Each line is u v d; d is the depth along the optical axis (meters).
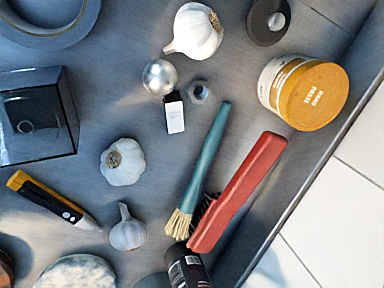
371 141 0.362
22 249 0.424
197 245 0.462
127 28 0.323
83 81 0.337
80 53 0.322
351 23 0.400
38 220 0.408
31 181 0.366
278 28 0.342
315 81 0.337
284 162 0.472
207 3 0.335
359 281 0.332
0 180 0.365
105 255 0.475
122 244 0.406
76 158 0.380
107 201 0.426
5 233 0.403
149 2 0.317
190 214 0.449
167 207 0.463
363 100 0.379
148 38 0.335
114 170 0.347
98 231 0.447
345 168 0.384
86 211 0.424
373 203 0.341
